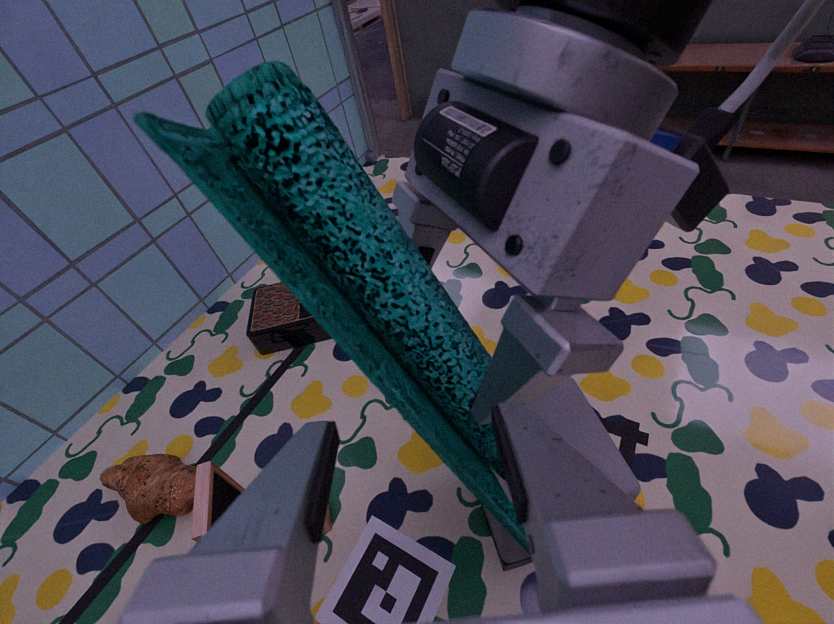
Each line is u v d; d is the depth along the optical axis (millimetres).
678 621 54
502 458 105
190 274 604
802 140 1836
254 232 95
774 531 340
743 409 413
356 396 493
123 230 508
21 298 436
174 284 586
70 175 447
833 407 401
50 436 494
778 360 444
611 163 92
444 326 141
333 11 719
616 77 98
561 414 308
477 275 607
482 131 116
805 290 501
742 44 1833
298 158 109
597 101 100
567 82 99
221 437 482
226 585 69
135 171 503
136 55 473
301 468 98
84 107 443
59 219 448
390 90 3375
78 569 403
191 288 611
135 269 533
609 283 121
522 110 115
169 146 80
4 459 459
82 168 455
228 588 68
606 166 92
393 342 142
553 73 99
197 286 619
